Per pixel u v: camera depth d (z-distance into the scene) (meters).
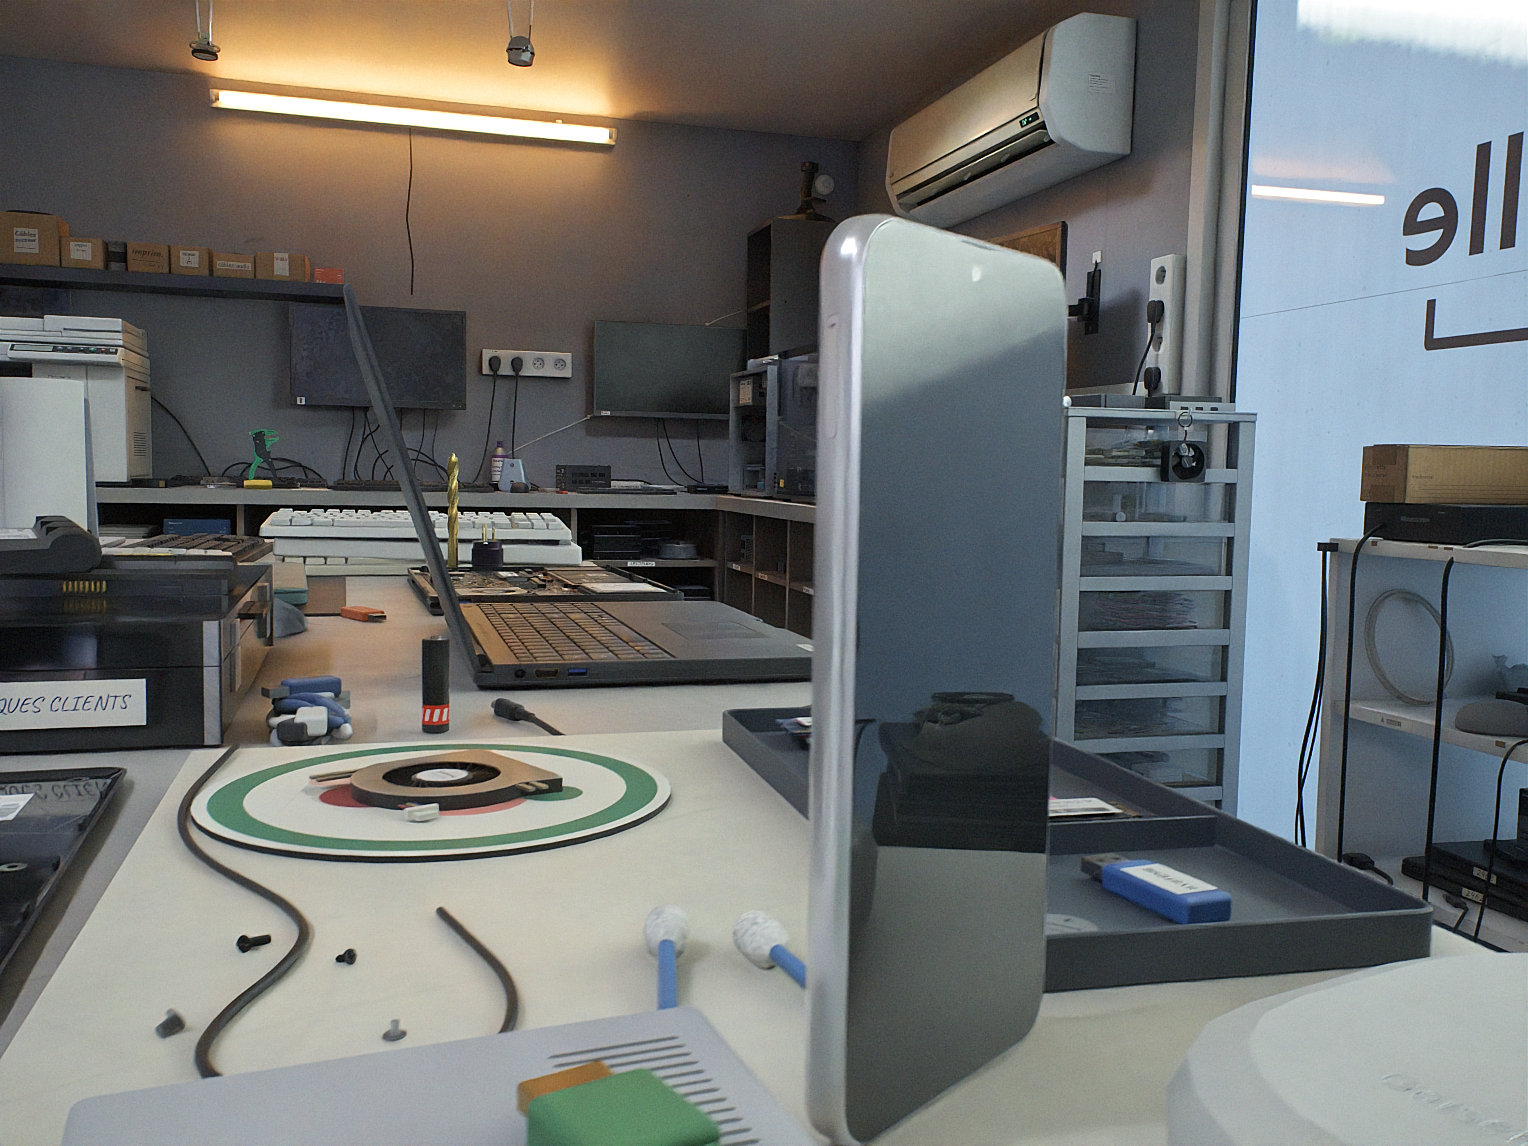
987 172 3.469
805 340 4.388
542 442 4.499
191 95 4.114
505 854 0.418
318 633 1.080
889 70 3.890
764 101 4.240
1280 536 2.606
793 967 0.315
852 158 4.724
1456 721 1.623
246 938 0.334
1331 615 1.809
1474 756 1.887
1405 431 2.296
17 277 3.846
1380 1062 0.214
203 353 4.182
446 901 0.375
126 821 0.518
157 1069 0.271
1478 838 1.901
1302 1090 0.203
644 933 0.335
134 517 4.078
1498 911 1.630
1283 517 2.598
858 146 4.727
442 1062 0.215
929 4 3.339
